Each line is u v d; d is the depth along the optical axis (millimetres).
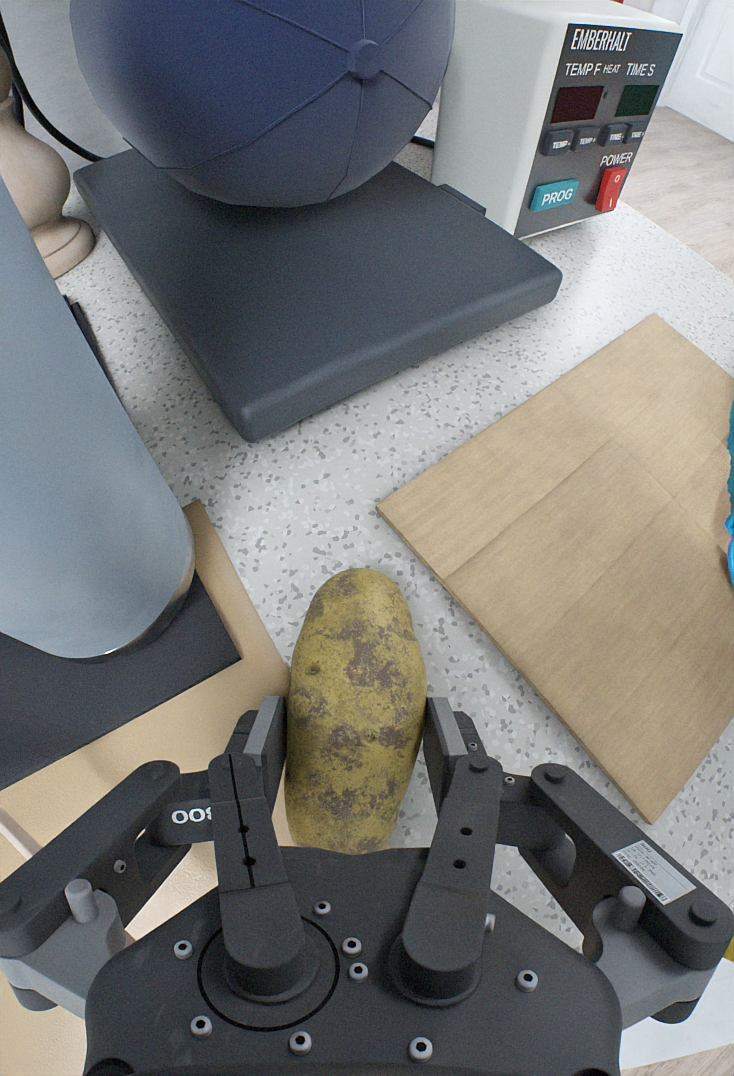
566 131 209
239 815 89
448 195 266
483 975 58
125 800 98
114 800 97
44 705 168
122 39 126
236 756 116
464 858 77
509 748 165
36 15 246
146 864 100
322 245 239
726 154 2224
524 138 211
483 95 212
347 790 131
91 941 67
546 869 97
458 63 209
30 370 79
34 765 158
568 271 285
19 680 172
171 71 133
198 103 145
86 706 168
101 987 54
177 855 106
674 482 208
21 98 246
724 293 285
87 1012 51
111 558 125
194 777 116
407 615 166
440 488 207
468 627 186
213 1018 51
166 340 256
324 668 148
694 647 174
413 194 266
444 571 191
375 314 213
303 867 83
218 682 177
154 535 144
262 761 122
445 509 203
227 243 243
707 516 200
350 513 207
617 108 211
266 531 204
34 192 238
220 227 251
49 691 171
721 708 162
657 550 193
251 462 219
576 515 201
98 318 269
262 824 87
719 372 242
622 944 64
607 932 67
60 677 173
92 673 174
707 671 169
